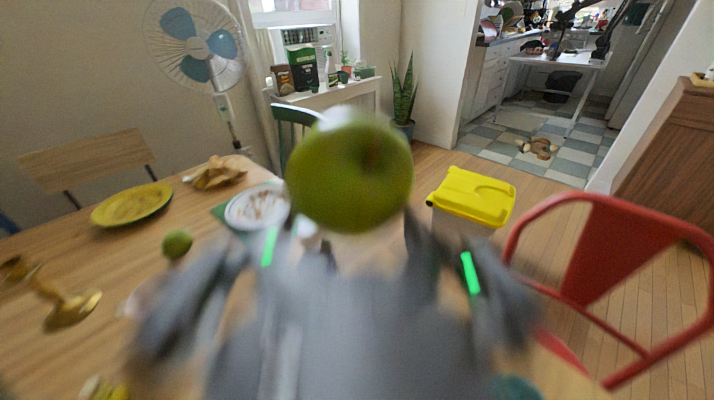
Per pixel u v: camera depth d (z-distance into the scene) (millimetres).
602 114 3450
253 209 730
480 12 2008
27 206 1114
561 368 409
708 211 1326
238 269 125
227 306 507
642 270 1430
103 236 671
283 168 1308
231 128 1350
